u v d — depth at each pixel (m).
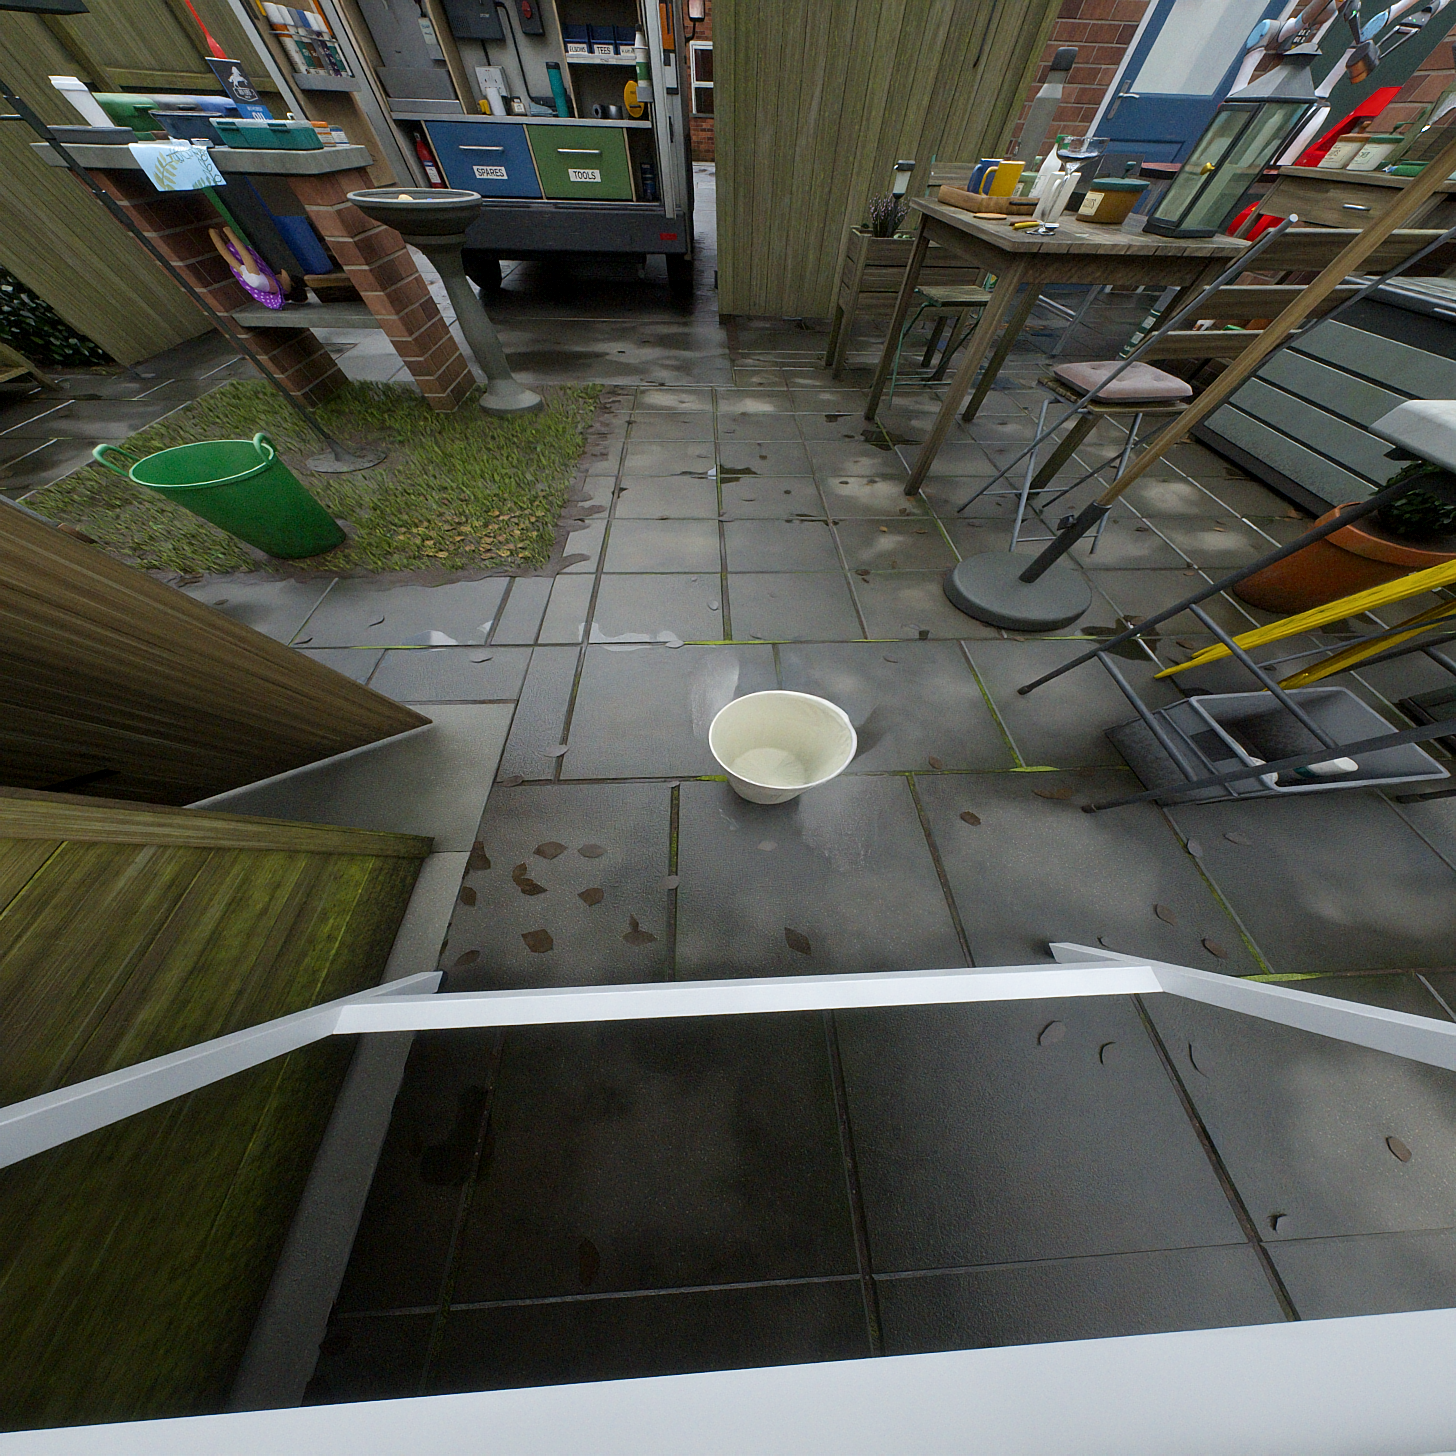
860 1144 0.615
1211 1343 0.128
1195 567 1.443
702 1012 0.530
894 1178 0.596
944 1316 0.528
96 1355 0.379
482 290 3.347
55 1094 0.318
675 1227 0.566
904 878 0.831
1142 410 1.092
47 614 0.491
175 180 1.311
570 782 0.939
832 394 2.260
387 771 0.935
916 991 0.547
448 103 2.250
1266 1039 0.696
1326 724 0.891
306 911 0.583
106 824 0.391
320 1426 0.116
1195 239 1.038
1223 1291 0.544
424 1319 0.519
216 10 3.403
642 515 1.552
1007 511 1.614
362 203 1.349
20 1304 0.340
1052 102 1.177
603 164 2.458
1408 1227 0.580
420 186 2.498
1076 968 0.573
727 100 2.092
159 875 0.434
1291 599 1.252
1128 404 1.104
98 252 2.034
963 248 1.251
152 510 1.487
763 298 2.808
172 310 2.306
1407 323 1.383
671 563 1.392
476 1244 0.554
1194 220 1.037
